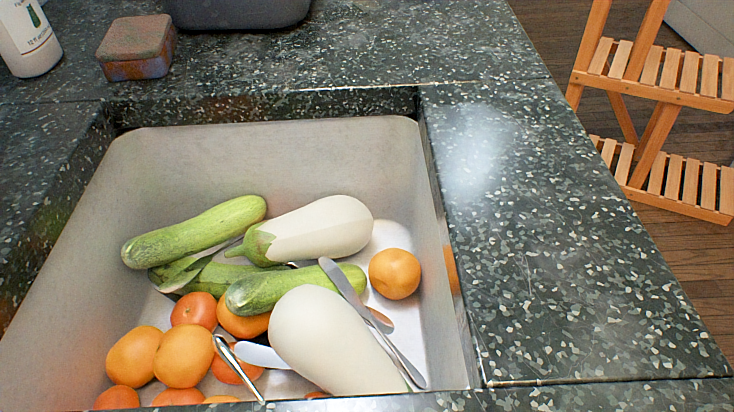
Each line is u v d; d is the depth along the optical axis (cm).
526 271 32.7
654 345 28.6
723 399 26.2
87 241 46.1
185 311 51.0
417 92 50.1
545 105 46.6
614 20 260.7
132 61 51.2
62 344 41.5
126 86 52.0
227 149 55.6
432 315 47.4
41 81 53.3
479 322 30.0
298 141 55.2
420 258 54.9
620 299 30.9
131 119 52.0
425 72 51.9
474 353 28.8
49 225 40.3
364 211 57.4
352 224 55.6
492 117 45.5
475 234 35.2
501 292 31.5
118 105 50.7
